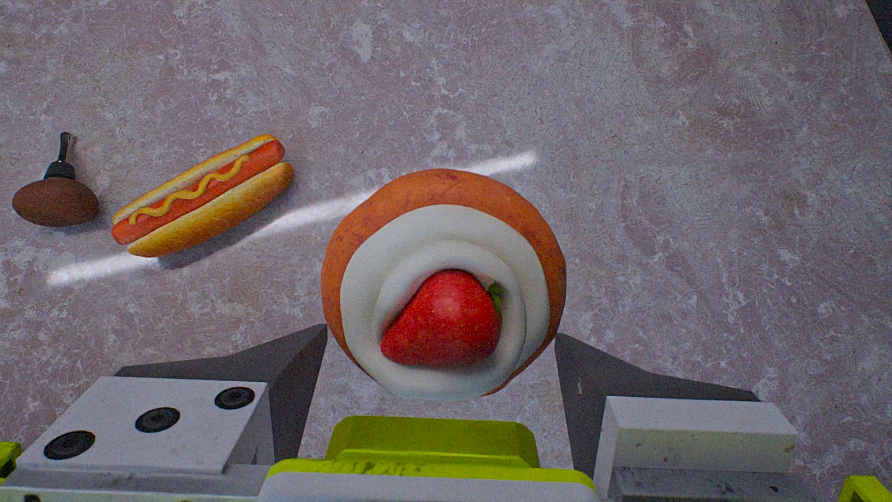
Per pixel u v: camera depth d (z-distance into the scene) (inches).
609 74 21.32
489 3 21.77
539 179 20.56
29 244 19.91
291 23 21.52
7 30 21.33
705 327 19.70
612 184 20.56
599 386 5.47
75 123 20.71
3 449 4.78
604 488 5.11
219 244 19.99
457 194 6.47
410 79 21.18
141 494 4.00
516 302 6.23
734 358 19.52
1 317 19.45
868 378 19.46
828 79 21.39
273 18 21.55
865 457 19.00
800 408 19.25
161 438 4.43
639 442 4.81
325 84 21.10
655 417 4.90
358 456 3.70
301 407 6.39
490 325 5.95
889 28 21.36
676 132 20.94
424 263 5.93
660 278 19.98
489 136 20.83
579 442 6.07
